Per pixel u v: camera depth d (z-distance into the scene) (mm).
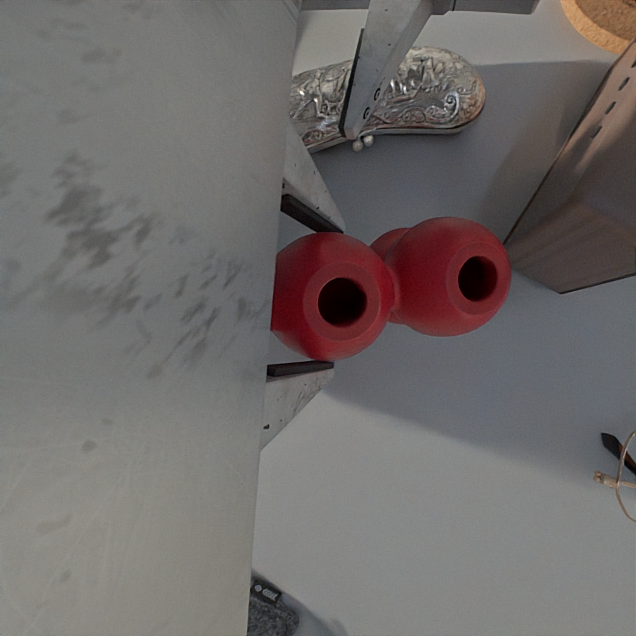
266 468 204
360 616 182
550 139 172
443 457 177
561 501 159
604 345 159
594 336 160
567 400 162
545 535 160
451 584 170
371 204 197
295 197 77
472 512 171
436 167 188
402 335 187
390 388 187
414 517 179
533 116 175
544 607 157
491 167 180
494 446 170
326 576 189
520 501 164
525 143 175
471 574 168
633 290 156
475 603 166
